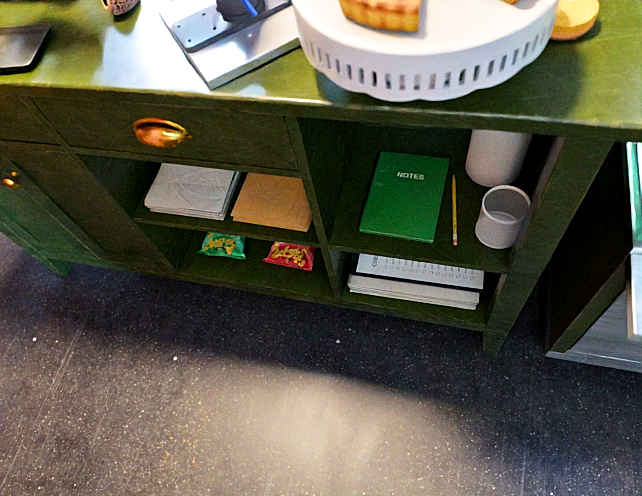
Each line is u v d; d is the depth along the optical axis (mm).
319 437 1303
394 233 1008
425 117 616
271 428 1332
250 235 1077
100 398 1441
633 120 557
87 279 1651
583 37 631
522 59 521
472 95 608
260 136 762
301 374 1391
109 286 1626
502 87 608
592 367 1294
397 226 1015
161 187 1129
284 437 1316
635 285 742
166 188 1125
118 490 1307
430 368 1351
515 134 903
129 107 777
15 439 1414
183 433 1358
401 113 620
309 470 1268
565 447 1211
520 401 1279
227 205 1114
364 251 1017
